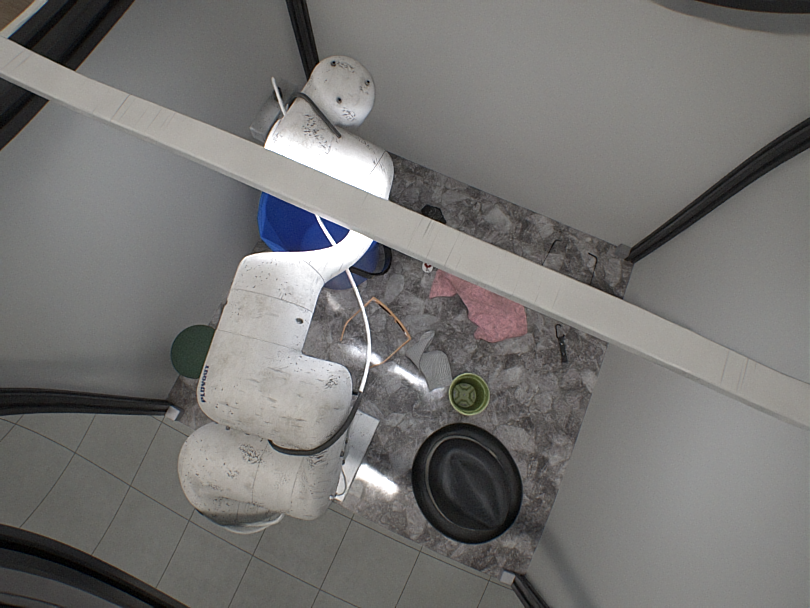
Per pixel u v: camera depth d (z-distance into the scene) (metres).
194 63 0.691
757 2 0.511
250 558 1.668
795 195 0.615
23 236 0.532
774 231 0.624
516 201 1.200
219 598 1.621
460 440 0.993
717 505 0.512
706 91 0.653
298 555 1.677
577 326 0.369
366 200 0.389
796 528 0.430
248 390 0.385
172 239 0.838
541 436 1.047
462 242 0.380
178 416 1.027
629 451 0.786
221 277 1.075
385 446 1.036
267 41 0.848
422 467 1.022
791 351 0.504
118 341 0.802
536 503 1.005
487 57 0.802
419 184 1.228
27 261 0.550
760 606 0.440
